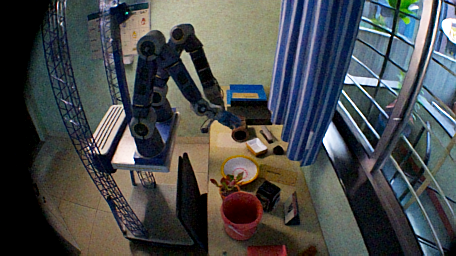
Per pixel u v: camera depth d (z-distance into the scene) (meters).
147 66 0.719
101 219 1.454
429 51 0.509
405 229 0.569
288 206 1.045
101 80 1.886
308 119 0.938
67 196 1.495
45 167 1.659
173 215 1.532
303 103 0.913
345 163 0.898
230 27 1.831
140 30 1.682
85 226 1.317
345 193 0.770
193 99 0.833
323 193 1.015
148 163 0.934
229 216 0.988
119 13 0.680
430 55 0.511
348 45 0.704
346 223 0.766
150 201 1.596
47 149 1.907
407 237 0.545
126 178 1.937
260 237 0.935
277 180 1.245
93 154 0.773
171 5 1.624
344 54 0.725
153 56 0.696
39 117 1.876
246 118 1.720
